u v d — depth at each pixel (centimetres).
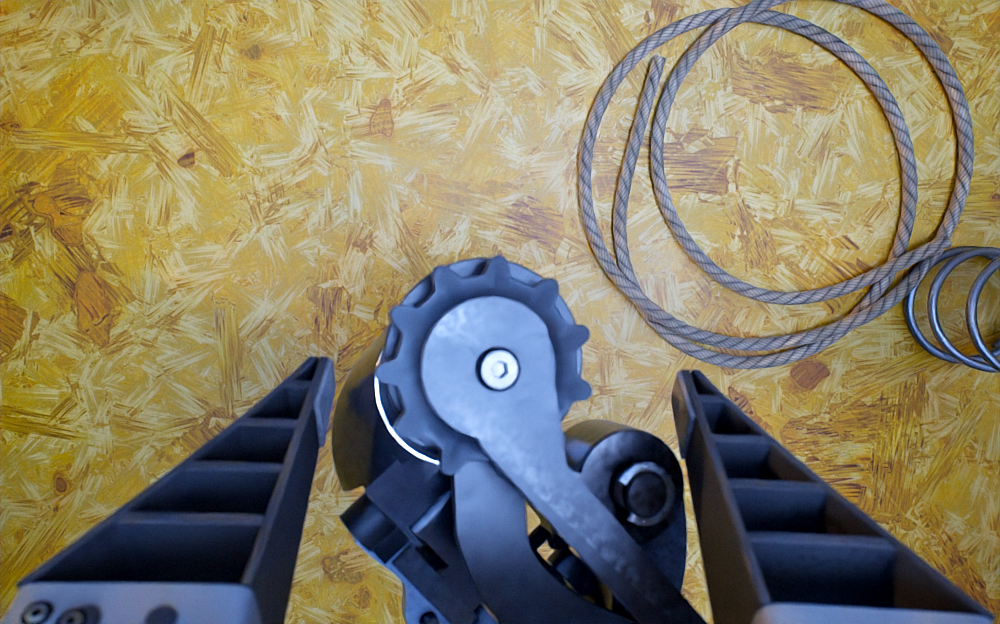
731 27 39.3
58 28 38.4
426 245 40.4
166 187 39.4
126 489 40.6
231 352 40.3
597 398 41.7
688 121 40.6
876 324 42.2
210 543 14.6
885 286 41.3
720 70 40.5
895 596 14.7
